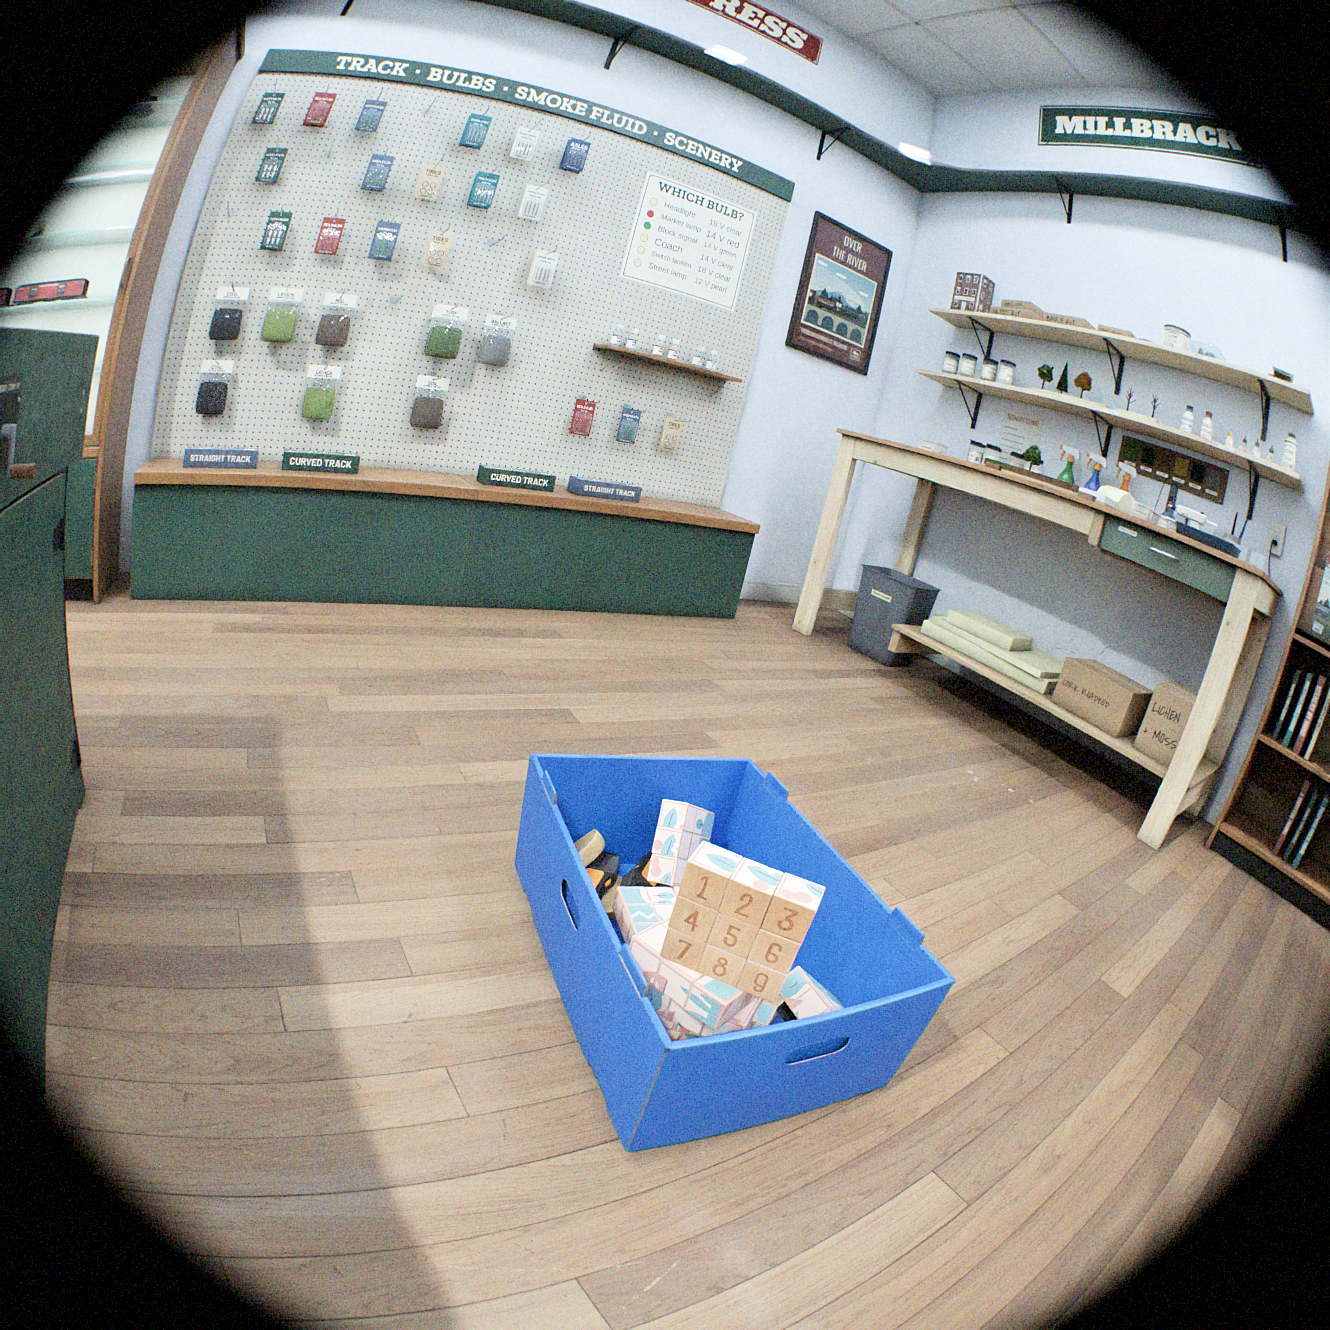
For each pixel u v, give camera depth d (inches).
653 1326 17.78
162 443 74.32
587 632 98.08
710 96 92.14
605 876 44.56
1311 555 59.48
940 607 126.54
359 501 83.31
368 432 90.67
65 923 26.45
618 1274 20.30
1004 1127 30.32
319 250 73.99
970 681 120.18
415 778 54.13
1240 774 67.41
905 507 133.03
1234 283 68.57
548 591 102.53
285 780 48.39
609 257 97.29
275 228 68.32
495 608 99.14
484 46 71.40
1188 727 65.96
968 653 99.59
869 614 118.27
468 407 96.88
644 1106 25.88
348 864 42.07
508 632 91.03
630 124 87.54
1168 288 79.86
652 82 86.62
